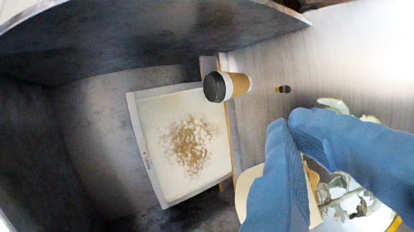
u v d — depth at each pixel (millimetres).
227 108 376
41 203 92
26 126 113
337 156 61
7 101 69
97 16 88
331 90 182
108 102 319
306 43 197
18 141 86
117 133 336
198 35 208
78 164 273
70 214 156
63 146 242
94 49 153
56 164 185
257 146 352
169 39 202
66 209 152
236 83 279
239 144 411
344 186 146
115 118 332
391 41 78
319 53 183
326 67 180
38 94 162
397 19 55
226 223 309
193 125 358
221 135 405
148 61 311
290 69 237
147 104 286
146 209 380
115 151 334
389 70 94
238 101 376
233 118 390
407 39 52
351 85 152
